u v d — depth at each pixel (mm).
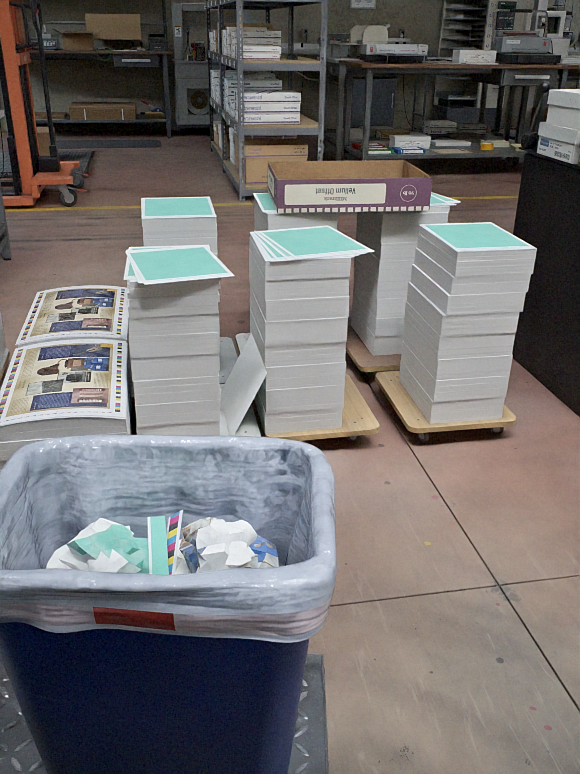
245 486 940
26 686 790
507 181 6181
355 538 1809
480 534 1830
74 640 750
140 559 827
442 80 9145
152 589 688
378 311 2568
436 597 1624
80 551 810
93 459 924
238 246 4221
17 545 851
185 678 778
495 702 1372
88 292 2551
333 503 820
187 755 848
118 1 8257
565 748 1286
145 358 1926
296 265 1915
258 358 2126
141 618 707
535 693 1392
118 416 1766
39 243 4222
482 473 2084
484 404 2193
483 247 2000
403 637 1516
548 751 1280
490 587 1656
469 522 1875
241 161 5209
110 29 8153
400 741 1294
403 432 2290
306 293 1957
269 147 5296
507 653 1481
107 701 799
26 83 4981
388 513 1905
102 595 698
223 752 844
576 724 1331
